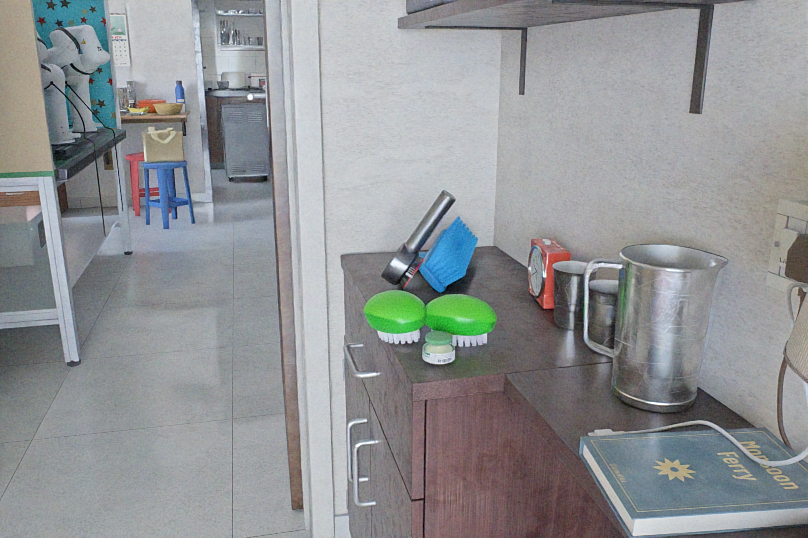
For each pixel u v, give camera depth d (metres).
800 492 0.577
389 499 1.033
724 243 0.760
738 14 0.713
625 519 0.567
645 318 0.729
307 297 1.392
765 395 0.712
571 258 1.126
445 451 0.868
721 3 0.737
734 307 0.751
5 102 2.229
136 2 5.082
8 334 2.843
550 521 0.942
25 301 2.542
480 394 0.857
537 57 1.201
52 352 2.667
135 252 4.106
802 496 0.572
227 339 2.804
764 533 0.556
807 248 0.582
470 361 0.886
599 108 1.006
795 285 0.509
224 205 5.490
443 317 0.917
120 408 2.234
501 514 0.918
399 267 1.133
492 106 1.393
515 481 0.908
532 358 0.896
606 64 0.979
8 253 2.968
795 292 0.624
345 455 1.540
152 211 5.263
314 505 1.533
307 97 1.281
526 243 1.304
